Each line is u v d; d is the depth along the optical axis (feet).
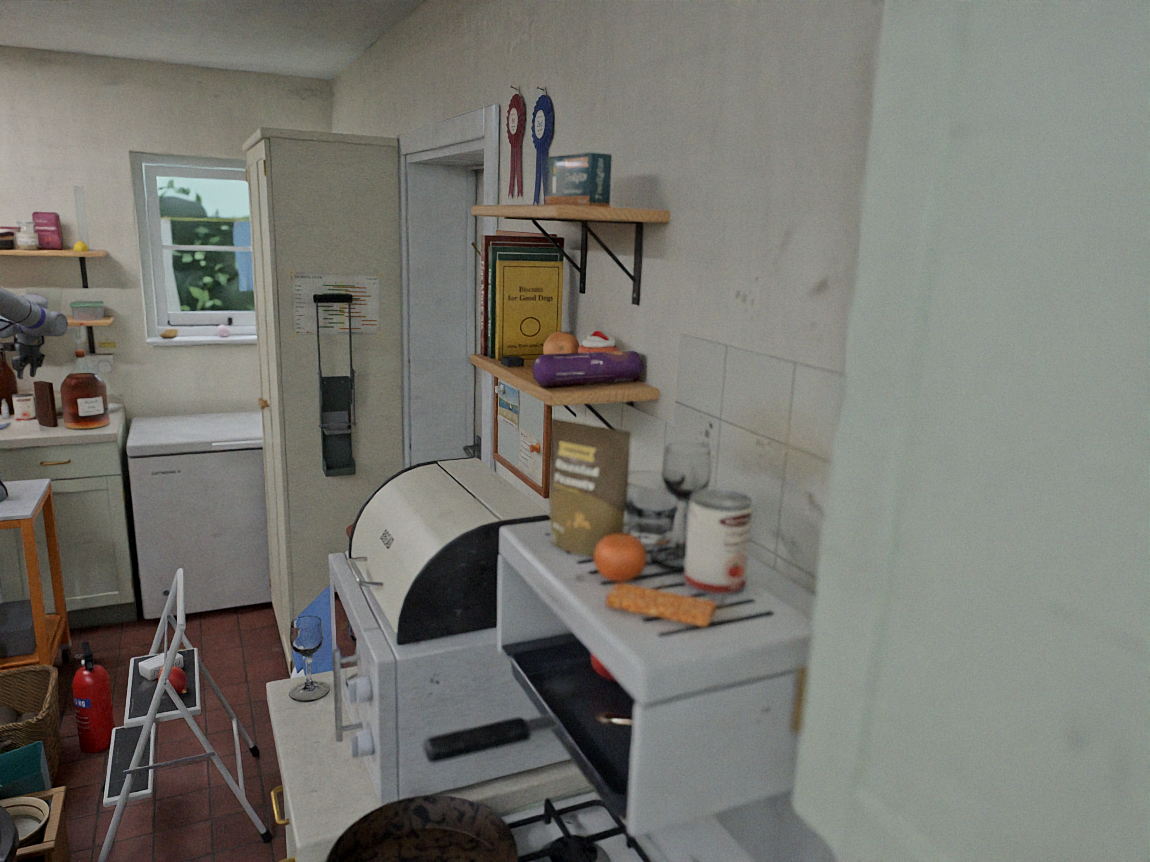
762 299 3.765
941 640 1.592
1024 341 1.390
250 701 10.572
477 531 4.370
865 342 1.684
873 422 1.680
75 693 9.272
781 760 3.101
